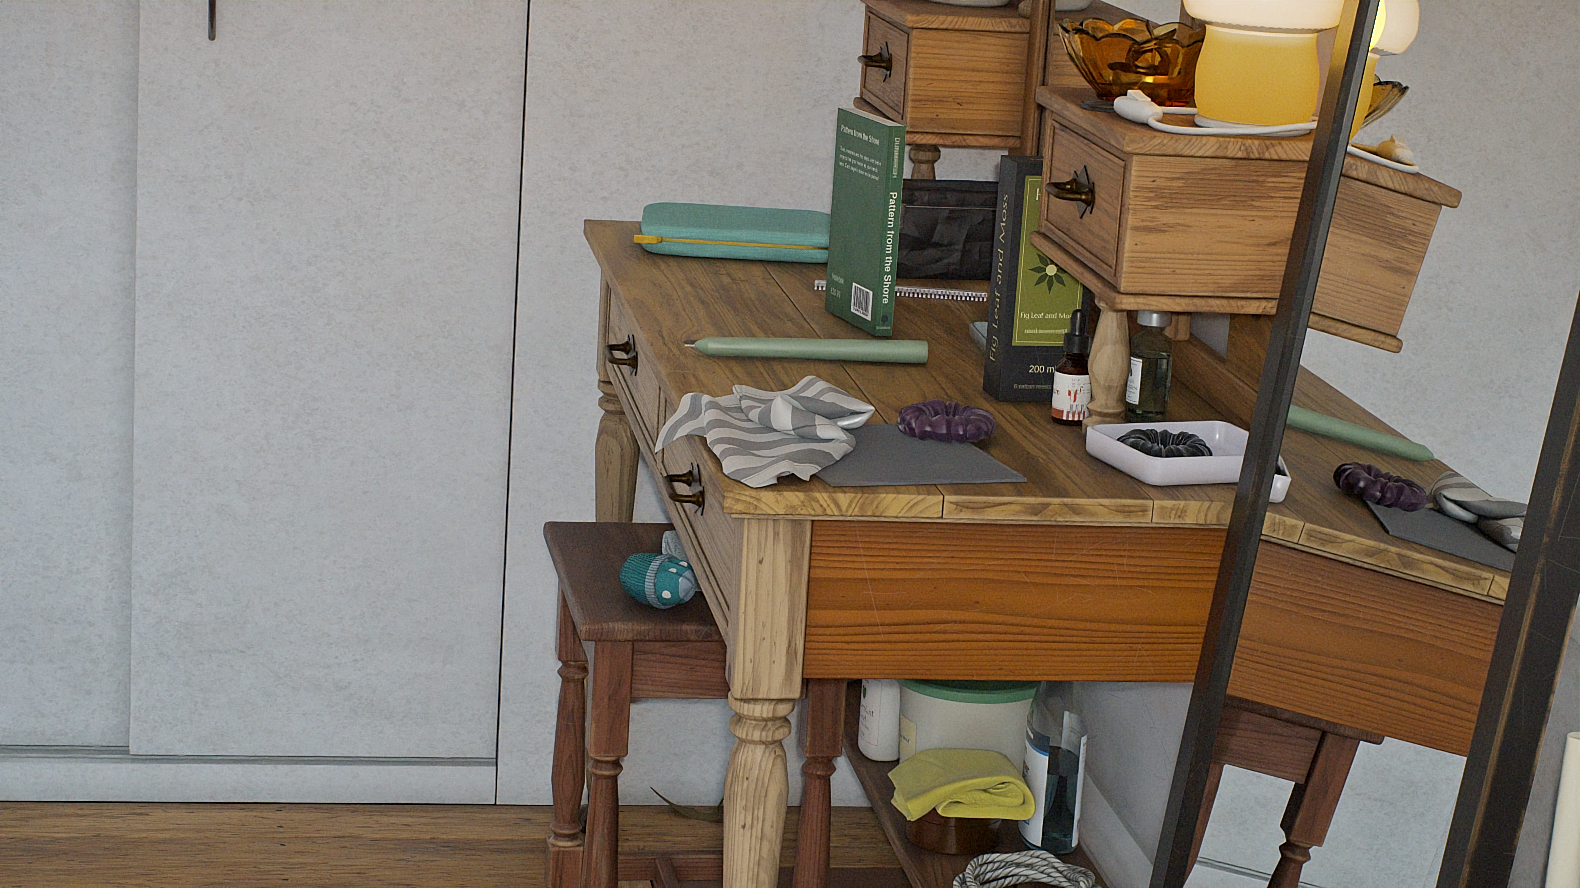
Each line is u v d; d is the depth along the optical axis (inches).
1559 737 81.69
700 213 134.18
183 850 138.33
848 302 118.42
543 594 144.46
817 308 121.14
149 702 143.31
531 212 140.08
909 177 142.36
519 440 142.53
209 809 143.57
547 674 145.43
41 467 141.12
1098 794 127.76
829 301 120.18
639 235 129.85
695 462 106.41
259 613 143.10
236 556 142.29
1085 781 129.73
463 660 145.13
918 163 131.68
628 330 128.52
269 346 140.20
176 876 135.27
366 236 139.68
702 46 139.46
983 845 119.87
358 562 143.23
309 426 141.36
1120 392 101.29
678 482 110.88
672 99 139.83
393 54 137.92
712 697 118.13
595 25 138.50
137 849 138.09
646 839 143.56
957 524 94.53
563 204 140.21
